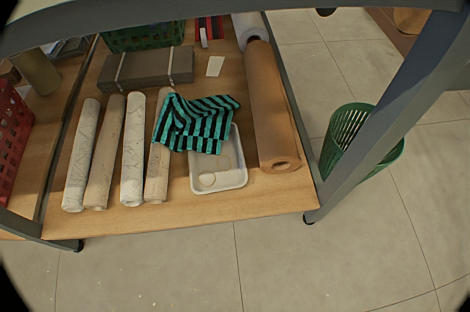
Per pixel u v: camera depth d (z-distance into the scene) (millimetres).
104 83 754
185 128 645
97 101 727
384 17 569
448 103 1006
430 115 970
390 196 788
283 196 592
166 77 765
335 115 692
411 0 151
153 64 789
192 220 566
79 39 926
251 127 706
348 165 411
